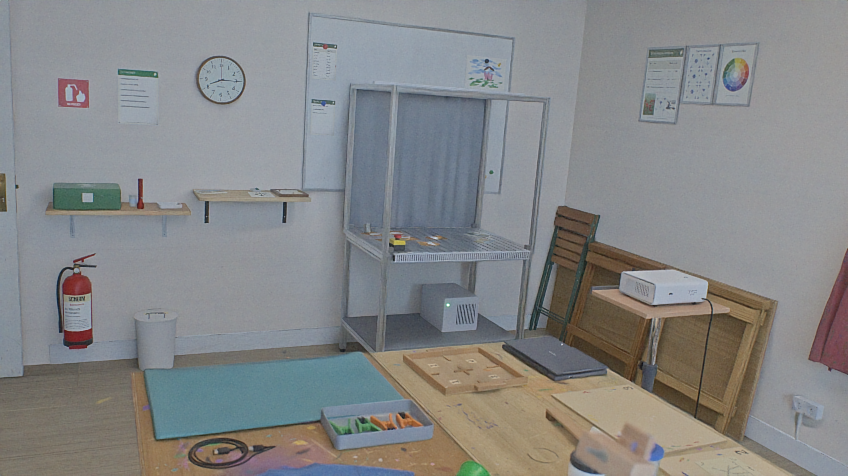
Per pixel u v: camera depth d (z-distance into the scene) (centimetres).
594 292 262.0
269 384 207.4
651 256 435.8
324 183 439.7
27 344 391.1
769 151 357.2
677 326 409.0
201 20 393.0
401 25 438.3
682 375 402.2
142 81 387.1
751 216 367.8
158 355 394.9
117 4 374.7
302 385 208.6
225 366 217.4
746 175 370.3
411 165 449.3
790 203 346.7
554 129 500.7
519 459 175.9
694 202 403.4
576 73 498.5
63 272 391.0
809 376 338.5
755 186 365.3
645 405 212.6
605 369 237.8
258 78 411.8
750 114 367.4
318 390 205.8
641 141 442.4
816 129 333.3
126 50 381.0
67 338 385.0
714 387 381.4
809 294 337.9
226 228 422.3
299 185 434.8
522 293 419.4
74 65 372.4
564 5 483.5
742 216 373.0
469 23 458.0
